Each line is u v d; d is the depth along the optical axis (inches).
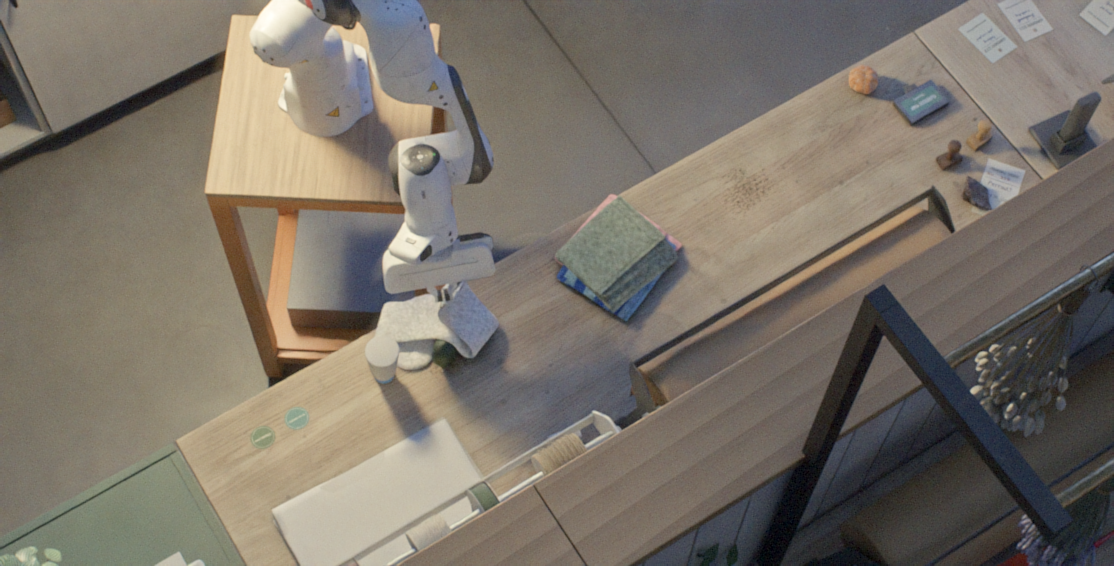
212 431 123.92
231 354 165.27
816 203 133.28
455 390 125.68
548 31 182.87
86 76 166.77
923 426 117.77
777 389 102.65
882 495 122.52
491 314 127.47
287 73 133.61
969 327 104.72
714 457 100.63
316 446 123.53
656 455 100.63
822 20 184.08
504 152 176.00
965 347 82.50
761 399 102.34
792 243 131.65
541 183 174.41
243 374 164.34
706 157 135.00
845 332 104.43
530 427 124.45
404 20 110.22
